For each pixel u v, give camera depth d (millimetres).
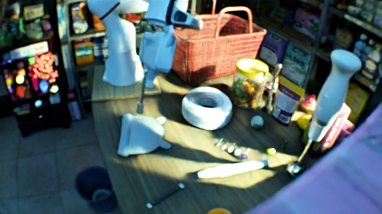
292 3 2332
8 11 1309
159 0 463
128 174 547
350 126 721
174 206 492
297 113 887
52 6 1594
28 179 1214
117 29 761
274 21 2110
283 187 577
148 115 768
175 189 530
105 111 745
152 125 690
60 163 1476
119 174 540
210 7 2580
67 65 1880
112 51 811
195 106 757
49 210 1080
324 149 665
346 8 1581
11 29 1281
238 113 845
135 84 892
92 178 1329
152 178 553
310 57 1840
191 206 500
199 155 651
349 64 411
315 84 2156
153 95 870
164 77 992
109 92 820
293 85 752
